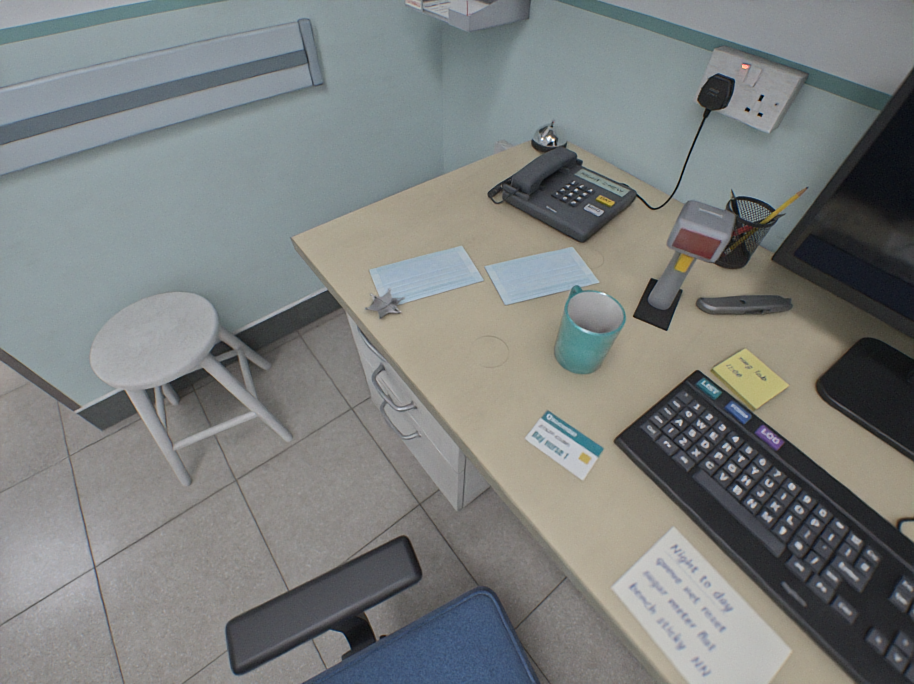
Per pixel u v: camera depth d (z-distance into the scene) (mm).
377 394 1207
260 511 1177
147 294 1145
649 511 482
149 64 830
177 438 1308
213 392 1414
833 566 428
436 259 740
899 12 517
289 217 1275
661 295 651
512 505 494
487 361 610
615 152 956
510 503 496
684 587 433
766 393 575
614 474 509
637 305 684
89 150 871
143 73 833
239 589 1057
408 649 619
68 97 783
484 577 1086
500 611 660
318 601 480
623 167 958
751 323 664
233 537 1133
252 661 444
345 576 497
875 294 517
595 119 954
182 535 1132
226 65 914
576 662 976
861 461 522
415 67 1222
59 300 1013
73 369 1141
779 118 660
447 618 650
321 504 1193
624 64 839
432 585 1073
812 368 611
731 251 769
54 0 706
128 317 1030
